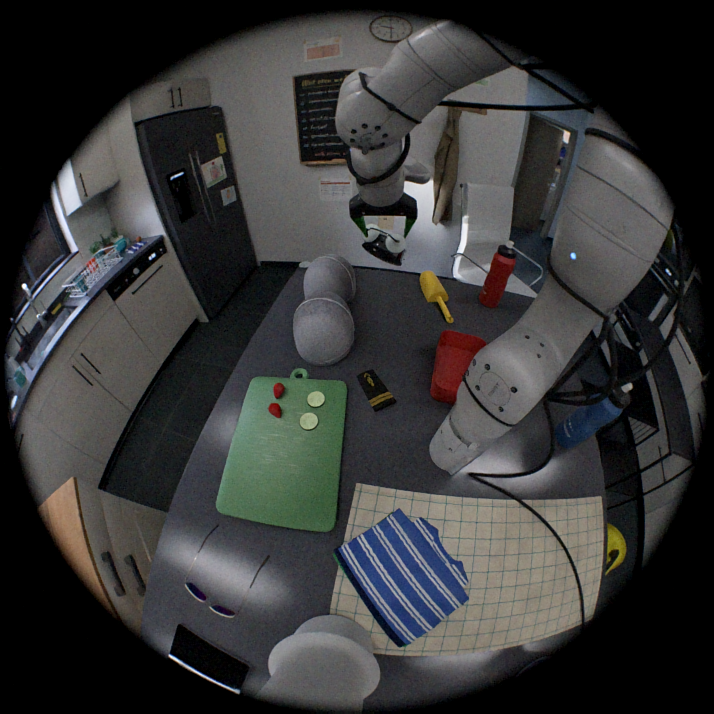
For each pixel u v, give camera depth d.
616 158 0.070
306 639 0.200
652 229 0.077
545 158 2.596
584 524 0.355
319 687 0.102
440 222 1.973
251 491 0.432
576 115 1.636
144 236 1.427
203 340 1.981
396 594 0.320
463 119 1.249
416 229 2.077
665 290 0.932
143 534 0.712
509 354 0.235
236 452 0.480
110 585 0.334
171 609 0.263
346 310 0.612
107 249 1.270
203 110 1.139
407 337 0.700
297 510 0.414
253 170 1.831
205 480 0.453
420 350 0.670
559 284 0.177
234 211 2.011
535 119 2.105
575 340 0.214
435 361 0.613
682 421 0.447
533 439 0.500
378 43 0.858
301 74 1.112
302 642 0.195
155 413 1.532
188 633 0.231
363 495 0.447
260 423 0.524
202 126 1.226
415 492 0.448
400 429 0.533
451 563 0.355
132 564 0.496
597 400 0.193
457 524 0.403
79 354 0.950
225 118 1.411
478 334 0.708
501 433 0.292
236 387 0.601
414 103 0.149
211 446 0.502
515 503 0.415
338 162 1.662
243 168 1.816
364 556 0.365
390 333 0.710
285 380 0.594
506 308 0.788
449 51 0.085
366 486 0.458
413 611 0.297
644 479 0.954
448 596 0.309
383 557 0.363
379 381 0.605
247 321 2.110
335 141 1.569
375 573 0.345
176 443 1.403
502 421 0.272
